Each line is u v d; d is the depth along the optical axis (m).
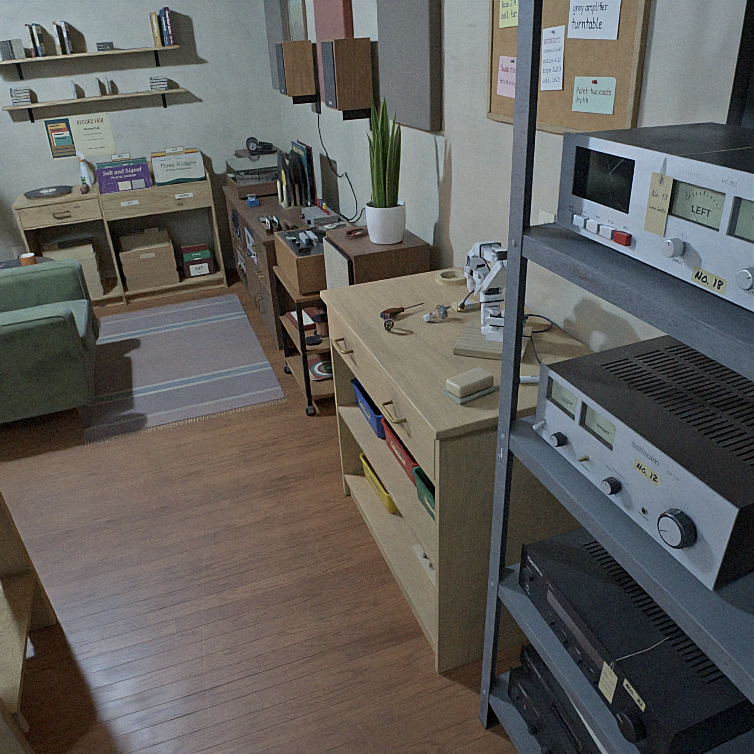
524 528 1.547
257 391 3.098
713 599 0.768
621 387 0.956
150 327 3.852
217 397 3.064
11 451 2.735
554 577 1.146
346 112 2.643
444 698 1.634
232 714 1.617
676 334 0.683
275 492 2.418
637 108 1.267
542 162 1.630
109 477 2.543
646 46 1.212
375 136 2.180
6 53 3.566
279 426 2.823
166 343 3.636
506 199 1.837
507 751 1.499
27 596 1.685
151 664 1.759
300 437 2.739
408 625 1.847
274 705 1.637
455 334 1.681
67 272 3.142
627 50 1.246
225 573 2.060
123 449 2.715
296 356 3.202
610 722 1.017
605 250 0.855
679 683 0.942
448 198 2.195
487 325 1.613
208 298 4.238
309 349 2.746
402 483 1.804
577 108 1.426
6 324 2.506
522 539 1.563
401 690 1.661
